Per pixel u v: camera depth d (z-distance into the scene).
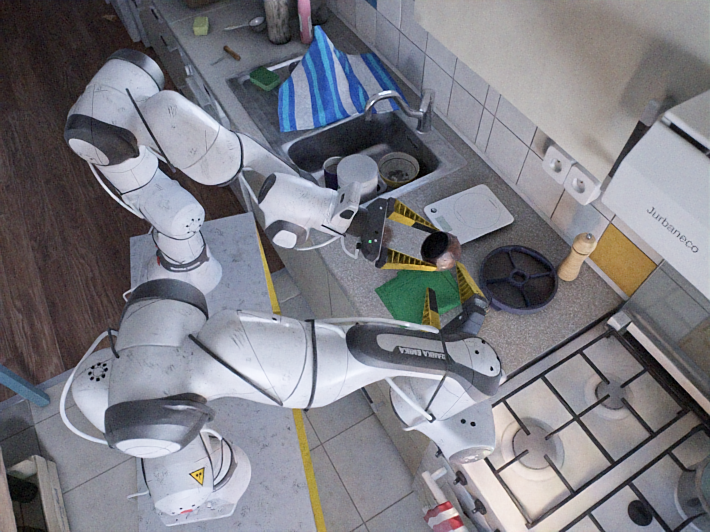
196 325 0.619
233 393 0.582
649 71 0.626
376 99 1.417
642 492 1.078
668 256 0.558
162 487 0.794
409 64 1.715
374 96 1.416
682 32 0.570
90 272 2.440
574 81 0.737
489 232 1.397
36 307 2.337
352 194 0.964
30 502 1.862
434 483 1.246
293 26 1.982
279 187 0.966
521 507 1.034
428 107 1.542
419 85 1.717
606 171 0.758
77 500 1.880
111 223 2.604
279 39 1.891
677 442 1.100
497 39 0.838
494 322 1.264
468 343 0.706
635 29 0.618
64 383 2.133
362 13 1.842
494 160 1.532
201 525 1.104
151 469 0.811
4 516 1.433
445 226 1.405
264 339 0.571
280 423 1.226
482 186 1.484
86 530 1.823
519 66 0.821
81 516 1.849
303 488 1.144
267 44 1.918
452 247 1.062
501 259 1.353
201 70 1.836
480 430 0.751
